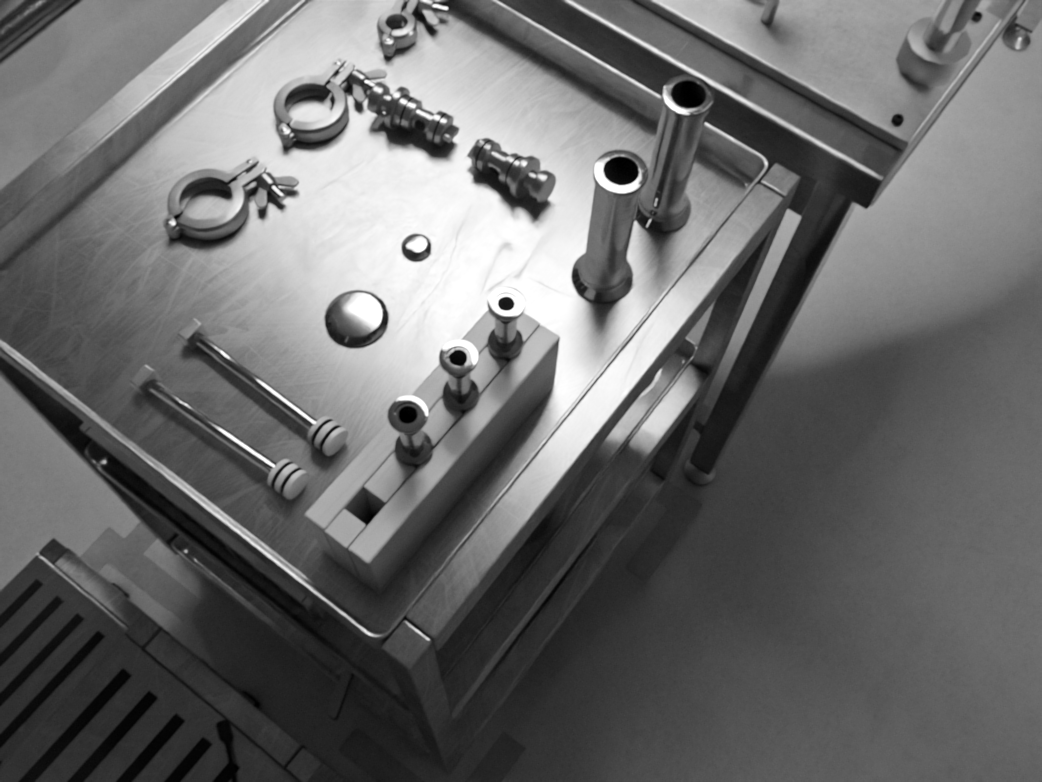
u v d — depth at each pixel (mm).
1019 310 1770
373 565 667
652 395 1145
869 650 1529
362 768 1449
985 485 1638
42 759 991
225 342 805
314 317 815
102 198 857
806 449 1658
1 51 813
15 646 1272
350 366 798
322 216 854
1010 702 1502
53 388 753
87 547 1573
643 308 823
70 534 1581
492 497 756
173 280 826
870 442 1665
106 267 830
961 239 1827
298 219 852
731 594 1560
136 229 845
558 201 864
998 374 1719
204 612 1536
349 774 1447
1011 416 1688
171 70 874
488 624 1008
